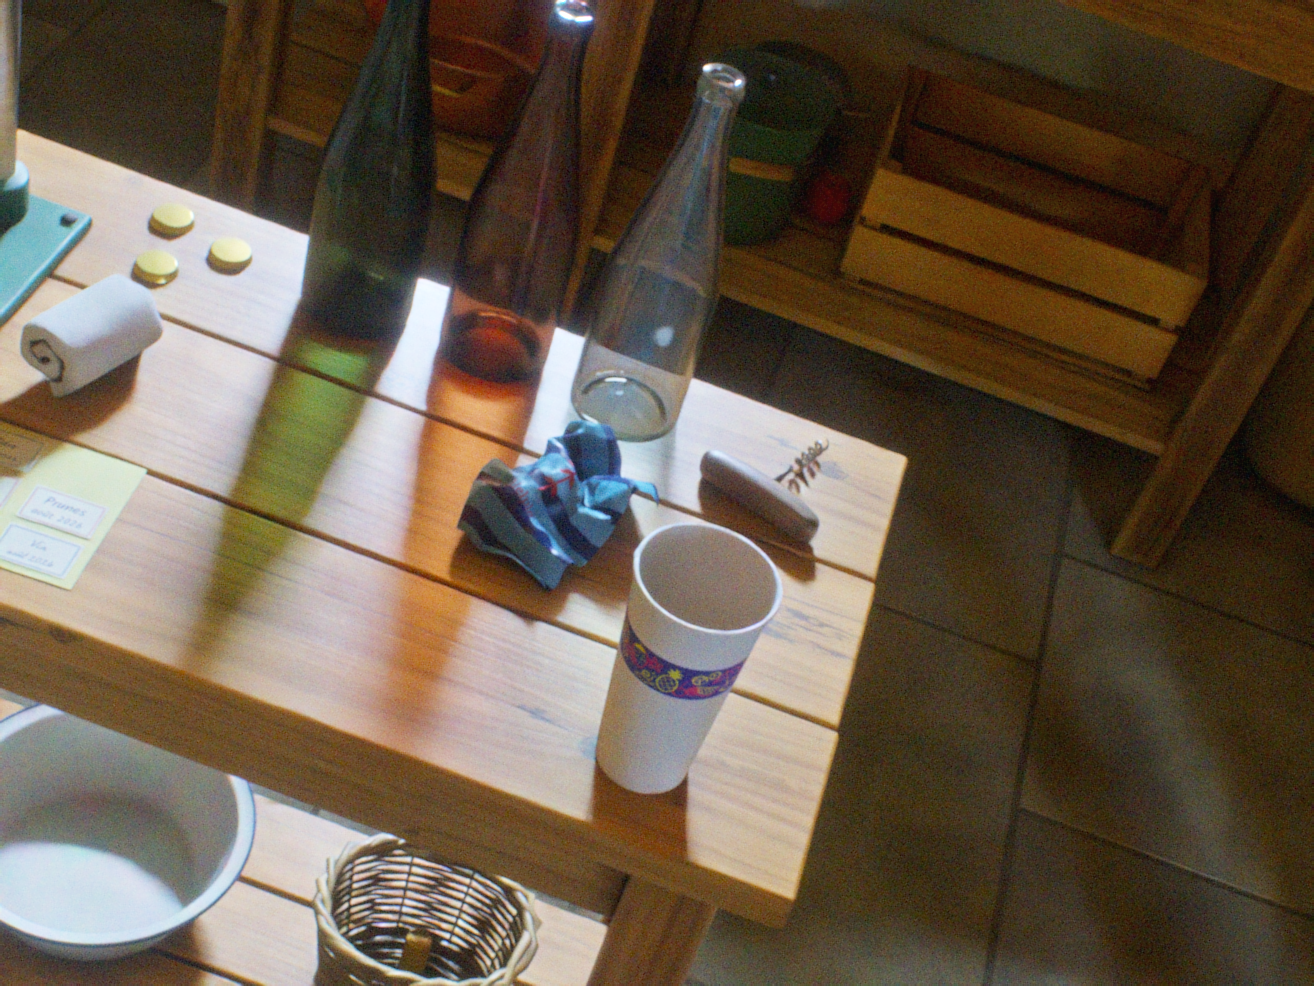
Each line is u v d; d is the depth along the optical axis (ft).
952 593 8.784
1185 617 9.060
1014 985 7.330
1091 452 9.776
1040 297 8.868
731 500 4.849
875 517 4.937
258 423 4.629
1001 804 7.957
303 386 4.759
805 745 4.336
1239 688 8.807
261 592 4.261
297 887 6.049
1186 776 8.332
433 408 4.818
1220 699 8.725
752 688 4.418
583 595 4.493
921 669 8.393
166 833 6.065
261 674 4.101
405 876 6.175
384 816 4.373
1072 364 9.097
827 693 4.464
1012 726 8.286
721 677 3.863
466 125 9.107
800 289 8.986
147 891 5.905
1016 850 7.803
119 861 5.954
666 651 3.801
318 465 4.580
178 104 9.953
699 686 3.862
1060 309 8.885
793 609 4.630
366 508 4.519
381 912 5.950
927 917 7.456
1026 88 9.847
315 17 9.598
